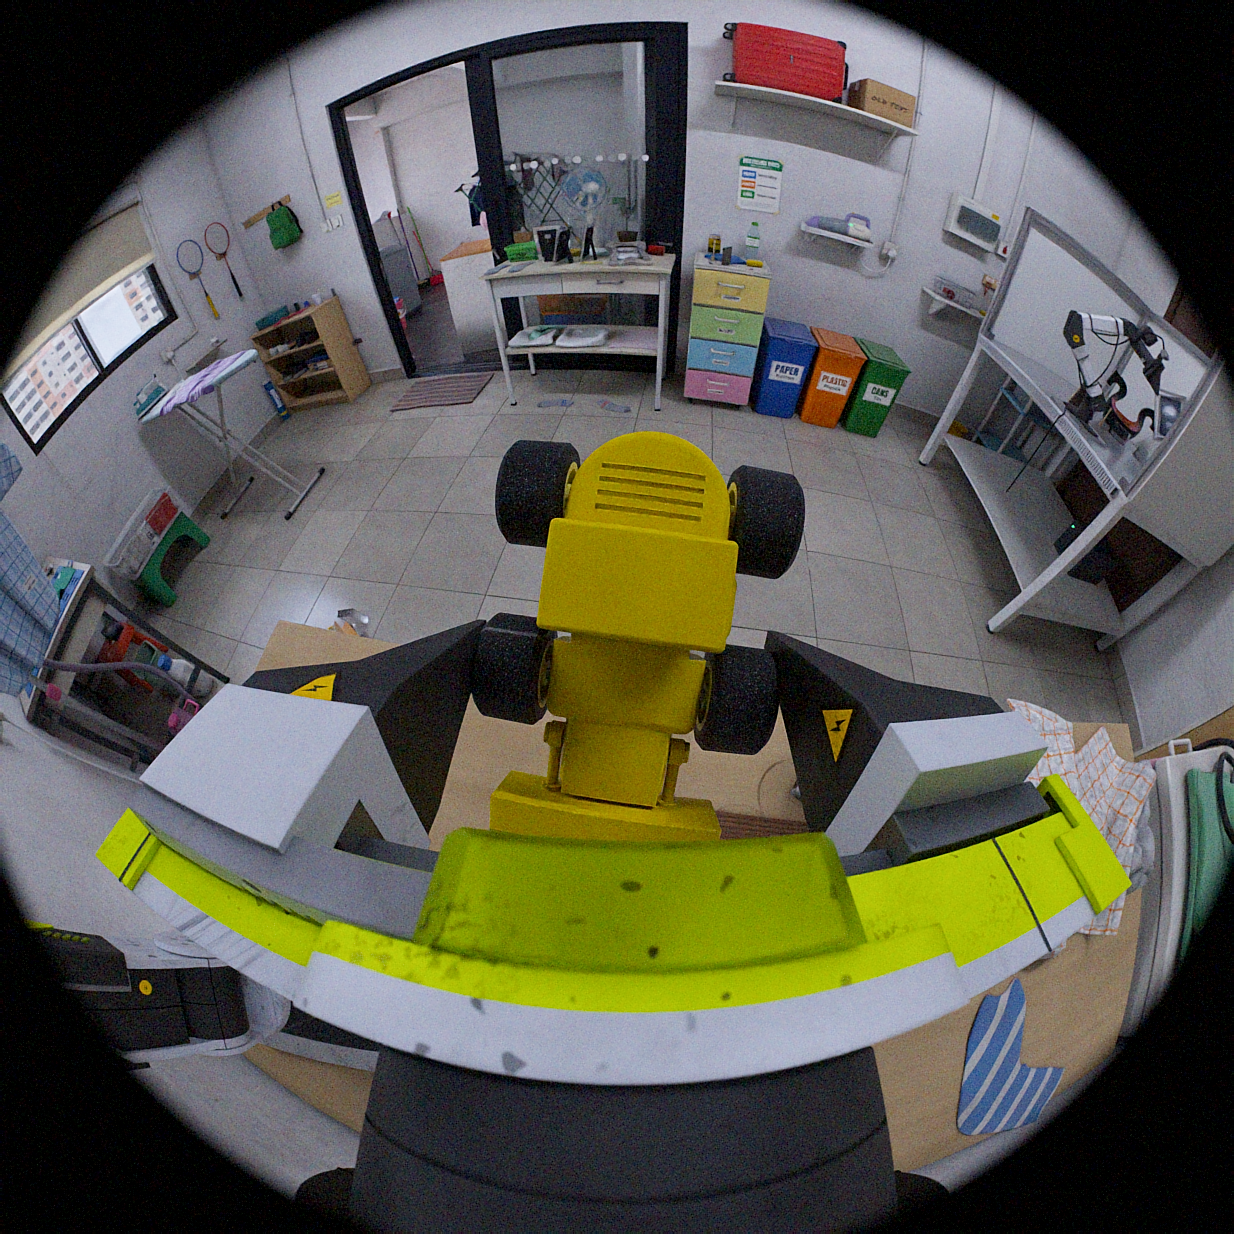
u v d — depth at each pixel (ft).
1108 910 0.509
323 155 3.063
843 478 5.763
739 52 1.616
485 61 2.105
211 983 0.305
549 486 0.325
